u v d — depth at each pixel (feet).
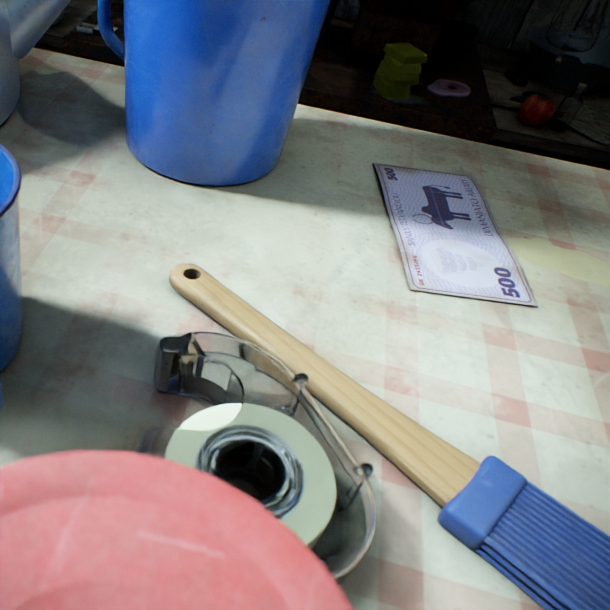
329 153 1.263
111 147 1.195
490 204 1.180
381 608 0.607
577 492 0.727
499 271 1.016
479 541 0.639
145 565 0.320
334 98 4.521
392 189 1.168
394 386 0.819
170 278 0.902
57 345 0.813
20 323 0.775
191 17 0.902
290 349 0.806
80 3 5.361
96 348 0.816
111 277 0.921
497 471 0.692
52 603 0.302
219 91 0.978
